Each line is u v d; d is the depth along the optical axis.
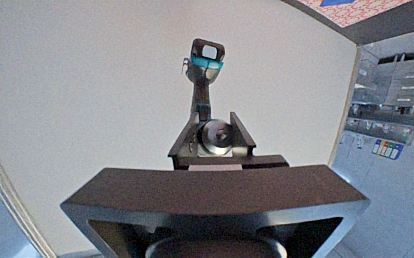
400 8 0.280
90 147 0.291
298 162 0.577
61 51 0.220
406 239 1.762
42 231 0.300
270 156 0.060
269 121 0.447
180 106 0.341
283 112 0.458
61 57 0.223
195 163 0.056
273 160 0.056
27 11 0.184
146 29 0.261
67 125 0.261
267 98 0.418
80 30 0.221
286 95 0.441
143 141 0.334
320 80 0.481
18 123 0.225
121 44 0.254
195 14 0.283
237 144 0.087
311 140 0.566
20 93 0.213
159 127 0.338
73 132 0.269
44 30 0.200
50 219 0.300
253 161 0.056
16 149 0.235
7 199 0.238
